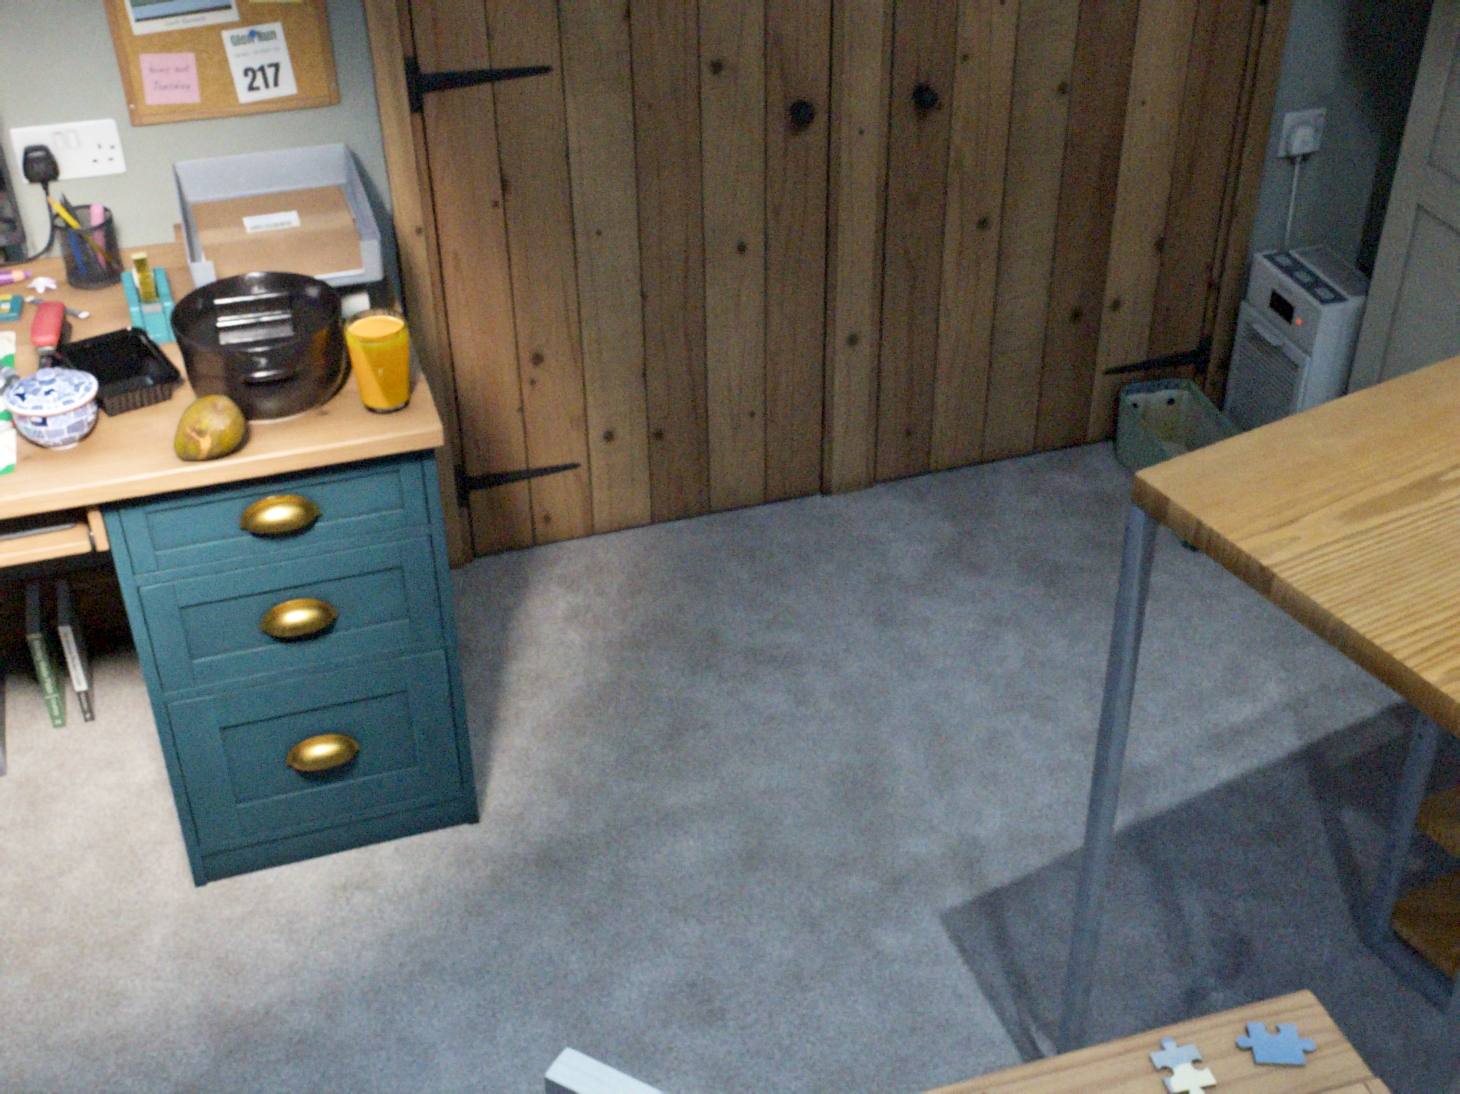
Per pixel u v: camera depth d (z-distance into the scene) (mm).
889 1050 2486
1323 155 3494
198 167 2765
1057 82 3225
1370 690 3091
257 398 2355
